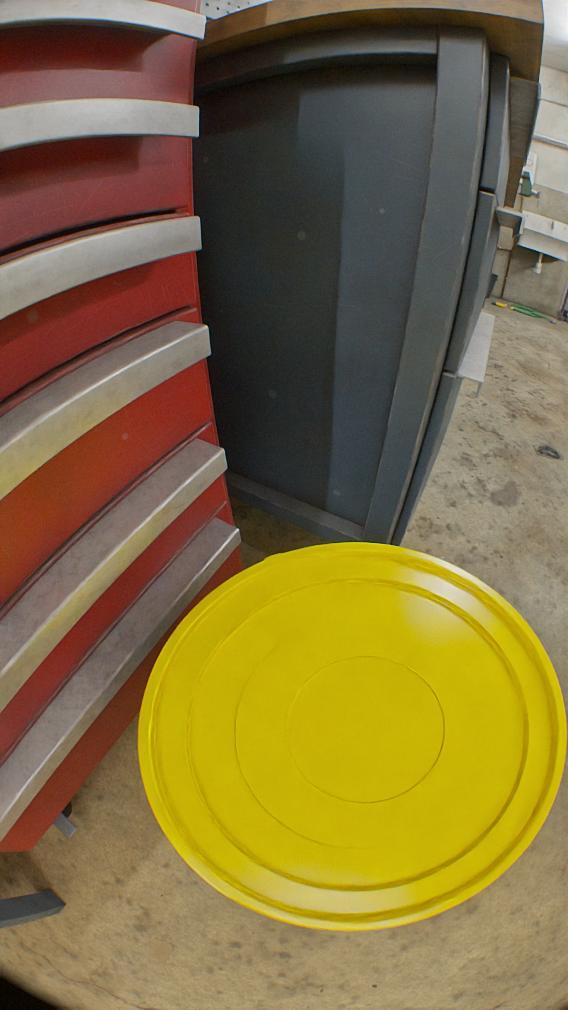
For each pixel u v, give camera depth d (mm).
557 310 2830
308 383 467
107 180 127
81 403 157
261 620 267
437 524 830
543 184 2062
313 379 459
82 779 261
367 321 372
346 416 472
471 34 90
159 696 206
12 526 163
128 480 251
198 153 298
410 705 218
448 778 174
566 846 264
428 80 161
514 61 117
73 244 112
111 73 74
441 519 842
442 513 857
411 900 102
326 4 88
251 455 622
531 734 187
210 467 292
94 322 173
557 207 2149
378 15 95
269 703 216
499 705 213
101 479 225
